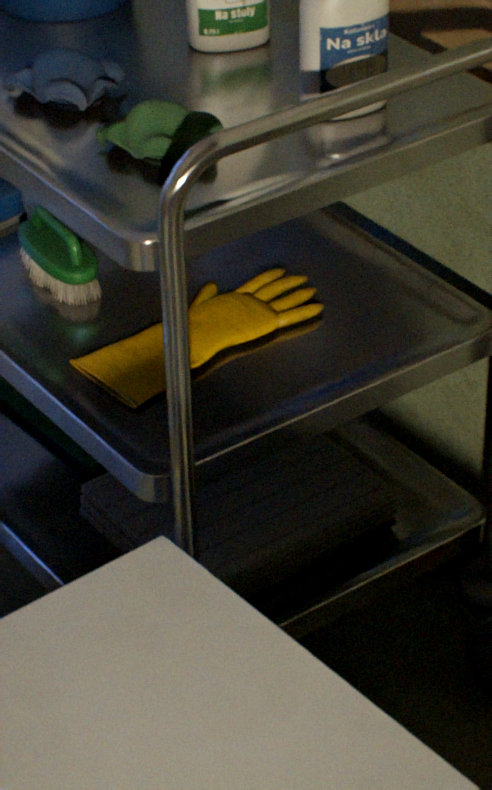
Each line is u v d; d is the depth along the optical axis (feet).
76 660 4.108
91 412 6.745
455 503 7.762
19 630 4.191
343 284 7.467
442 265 7.885
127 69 7.002
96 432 6.646
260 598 7.331
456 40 7.268
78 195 6.171
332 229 7.795
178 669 4.079
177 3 7.482
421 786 3.789
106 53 7.118
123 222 6.022
